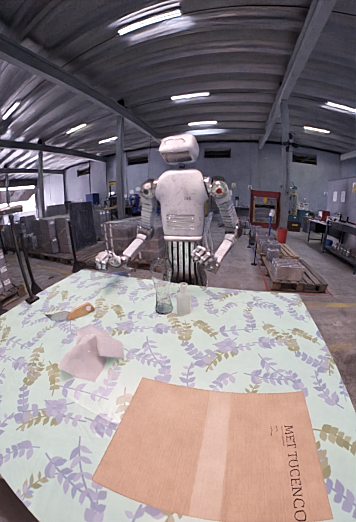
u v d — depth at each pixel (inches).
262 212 266.24
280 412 9.82
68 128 191.04
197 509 3.62
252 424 9.30
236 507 3.55
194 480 5.46
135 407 10.94
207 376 14.54
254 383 13.28
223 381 13.87
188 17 50.94
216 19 50.53
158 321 22.87
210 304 26.96
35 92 91.60
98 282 33.56
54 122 161.52
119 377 13.86
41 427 6.84
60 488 3.36
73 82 91.27
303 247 167.65
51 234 124.00
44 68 60.17
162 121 237.66
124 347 17.85
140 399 11.76
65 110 148.51
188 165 361.25
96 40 59.65
